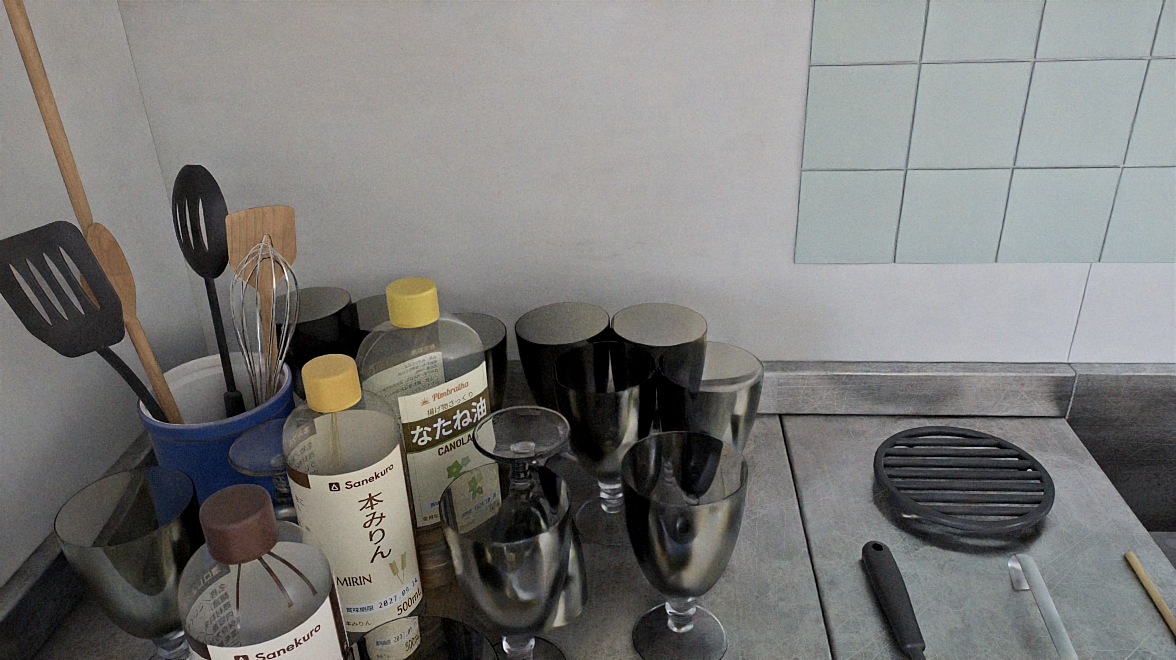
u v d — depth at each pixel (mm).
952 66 811
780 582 748
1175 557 829
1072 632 688
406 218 927
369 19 837
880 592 715
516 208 913
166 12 849
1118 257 881
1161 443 956
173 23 853
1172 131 822
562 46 835
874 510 826
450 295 965
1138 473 976
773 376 953
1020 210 867
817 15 800
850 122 841
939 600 723
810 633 697
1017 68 807
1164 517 1000
